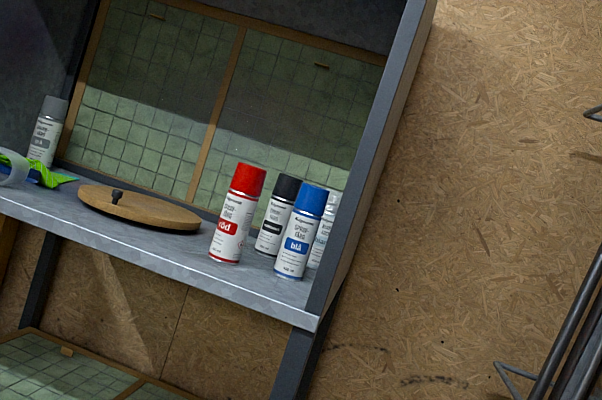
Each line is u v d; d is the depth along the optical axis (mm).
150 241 927
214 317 1563
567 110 1388
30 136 1372
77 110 1434
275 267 996
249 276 910
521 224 1410
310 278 1063
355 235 1100
